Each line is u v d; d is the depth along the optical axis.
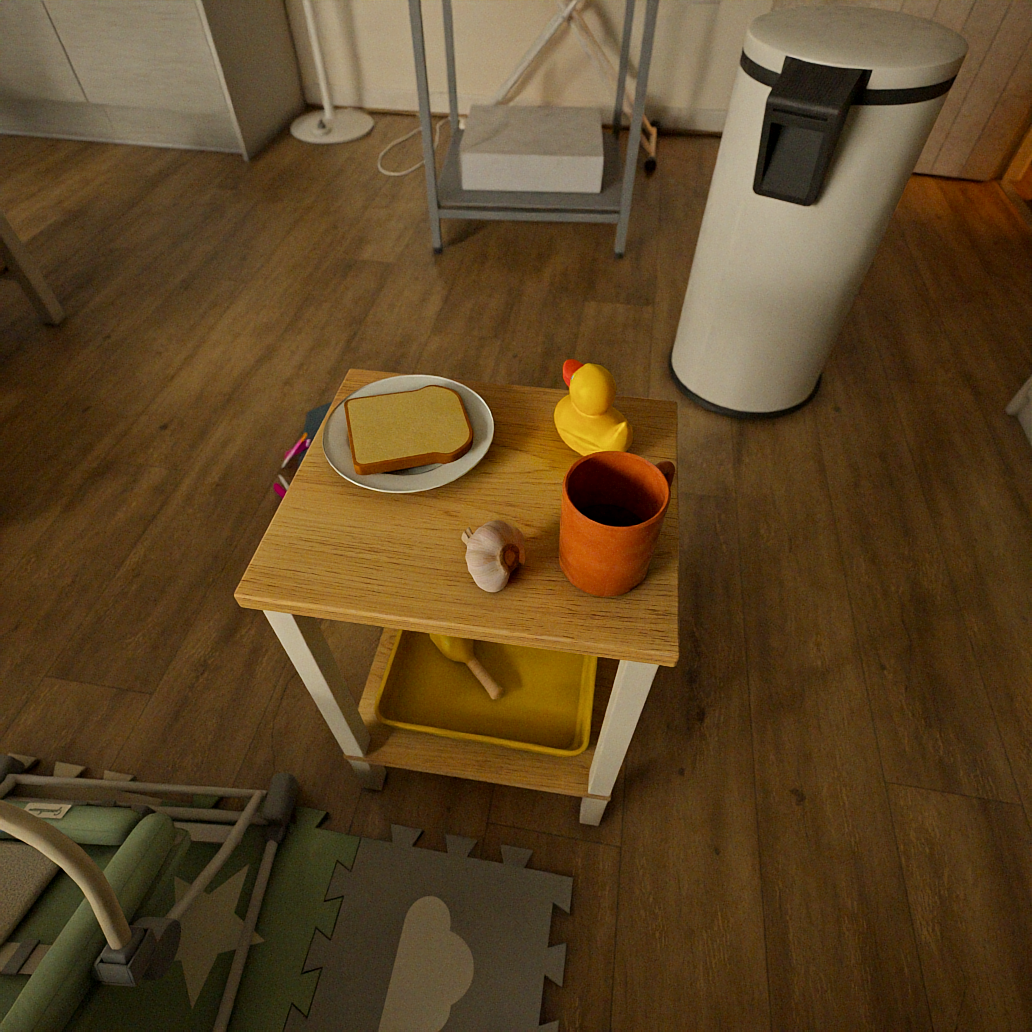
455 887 0.864
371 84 2.641
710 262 1.310
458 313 1.751
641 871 0.886
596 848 0.904
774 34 1.039
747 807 0.940
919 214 2.130
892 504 1.317
